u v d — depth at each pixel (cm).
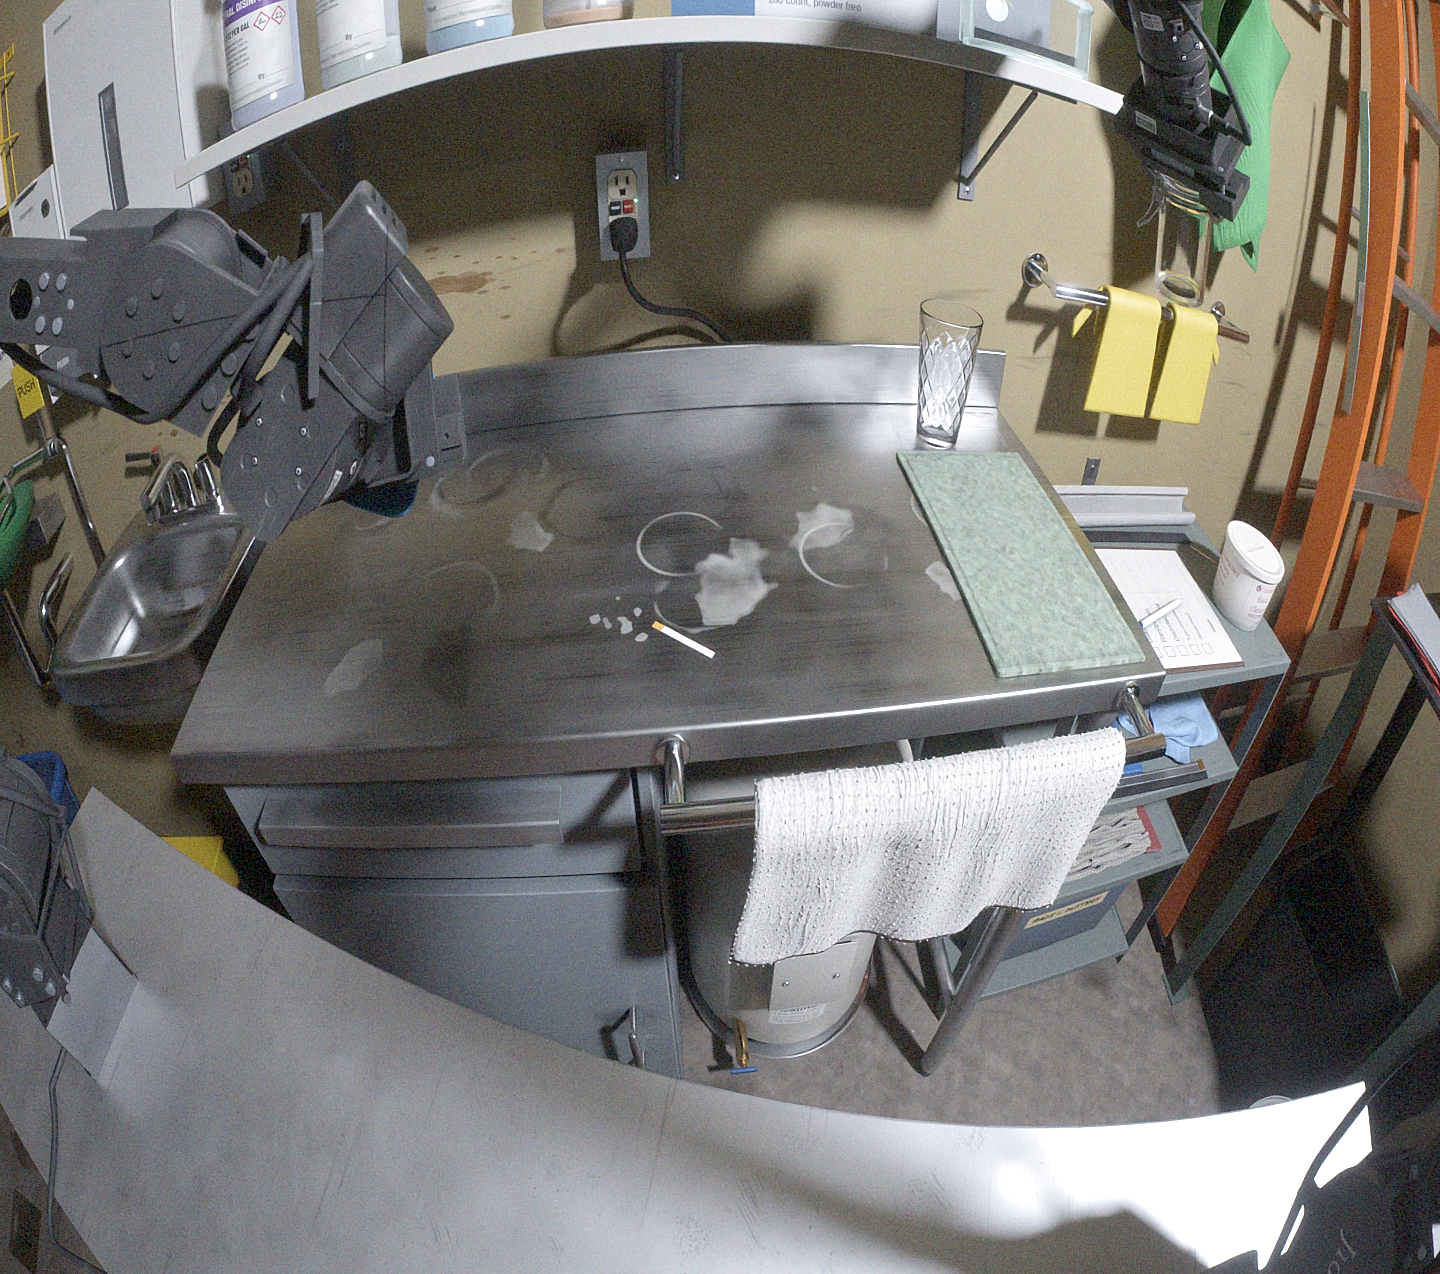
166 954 38.1
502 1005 81.3
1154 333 77.6
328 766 51.5
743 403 85.5
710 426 82.3
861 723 53.8
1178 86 29.6
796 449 78.6
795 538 67.4
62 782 103.6
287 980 38.6
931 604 61.1
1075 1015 119.3
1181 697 98.0
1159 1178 28.9
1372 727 108.1
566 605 61.5
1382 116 43.8
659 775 88.3
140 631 81.2
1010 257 80.8
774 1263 29.5
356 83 42.1
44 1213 66.9
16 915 23.1
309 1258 27.0
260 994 37.6
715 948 107.0
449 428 37.1
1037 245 79.7
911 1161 32.7
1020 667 55.1
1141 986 120.7
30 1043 29.2
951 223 78.3
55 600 90.8
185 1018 35.2
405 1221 29.8
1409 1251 8.3
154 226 17.4
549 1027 85.5
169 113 46.5
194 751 49.8
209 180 55.9
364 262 22.6
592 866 65.3
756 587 62.7
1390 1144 12.7
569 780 58.2
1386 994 71.5
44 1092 27.1
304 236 24.6
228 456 24.1
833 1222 30.8
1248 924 124.6
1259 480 103.1
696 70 66.3
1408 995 83.3
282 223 67.9
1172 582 86.4
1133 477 101.9
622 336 84.6
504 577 64.4
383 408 26.8
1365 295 60.0
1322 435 96.8
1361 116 47.4
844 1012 120.5
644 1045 90.5
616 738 52.2
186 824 131.2
